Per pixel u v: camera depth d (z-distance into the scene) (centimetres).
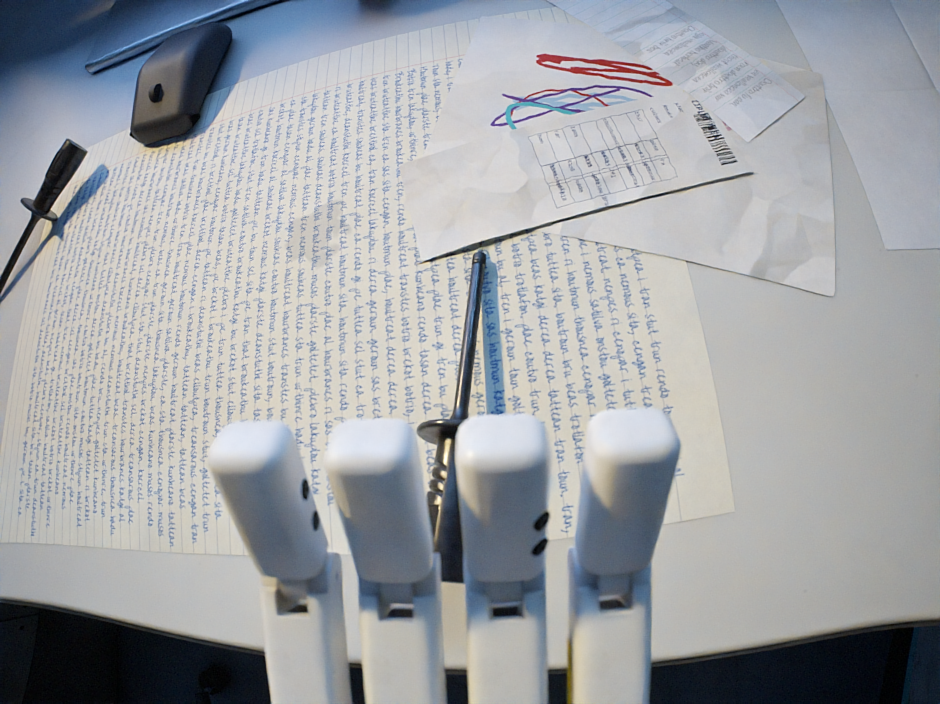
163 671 91.6
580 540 9.1
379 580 9.2
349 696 9.8
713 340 22.0
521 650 9.1
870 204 22.3
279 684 9.1
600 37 28.1
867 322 20.8
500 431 8.1
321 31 32.7
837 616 17.6
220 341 26.3
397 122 28.5
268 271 27.0
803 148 23.8
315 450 23.7
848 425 19.8
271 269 27.0
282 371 25.2
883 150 23.0
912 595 17.1
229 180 29.7
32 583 24.4
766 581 18.7
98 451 26.0
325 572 9.7
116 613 23.0
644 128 25.6
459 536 18.7
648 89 26.4
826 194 22.9
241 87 32.4
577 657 9.2
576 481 21.4
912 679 50.9
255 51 33.5
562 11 29.3
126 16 38.6
